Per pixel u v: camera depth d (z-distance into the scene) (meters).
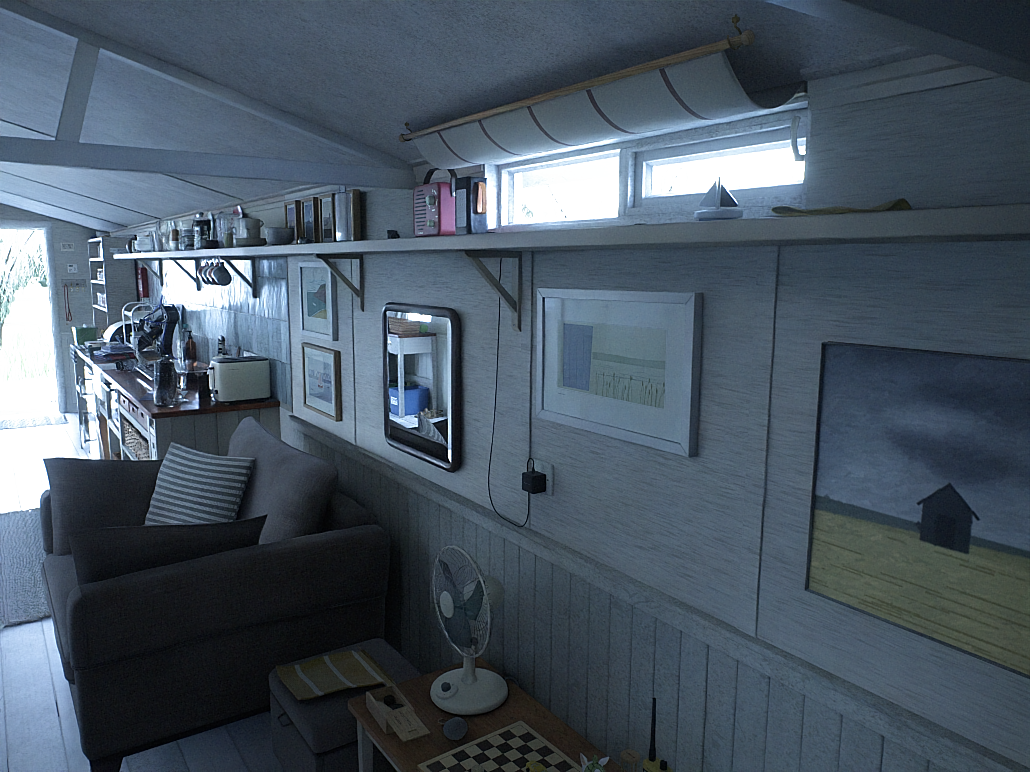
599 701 1.908
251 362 3.728
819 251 1.319
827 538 1.322
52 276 7.899
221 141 2.763
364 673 2.289
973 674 1.165
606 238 1.435
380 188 2.444
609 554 1.842
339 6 1.448
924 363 1.161
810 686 1.390
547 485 2.011
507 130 1.701
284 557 2.409
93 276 7.536
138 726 2.283
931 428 1.160
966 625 1.142
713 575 1.577
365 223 2.828
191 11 1.640
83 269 8.069
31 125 3.298
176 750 2.510
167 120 2.643
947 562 1.157
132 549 2.258
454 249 1.899
